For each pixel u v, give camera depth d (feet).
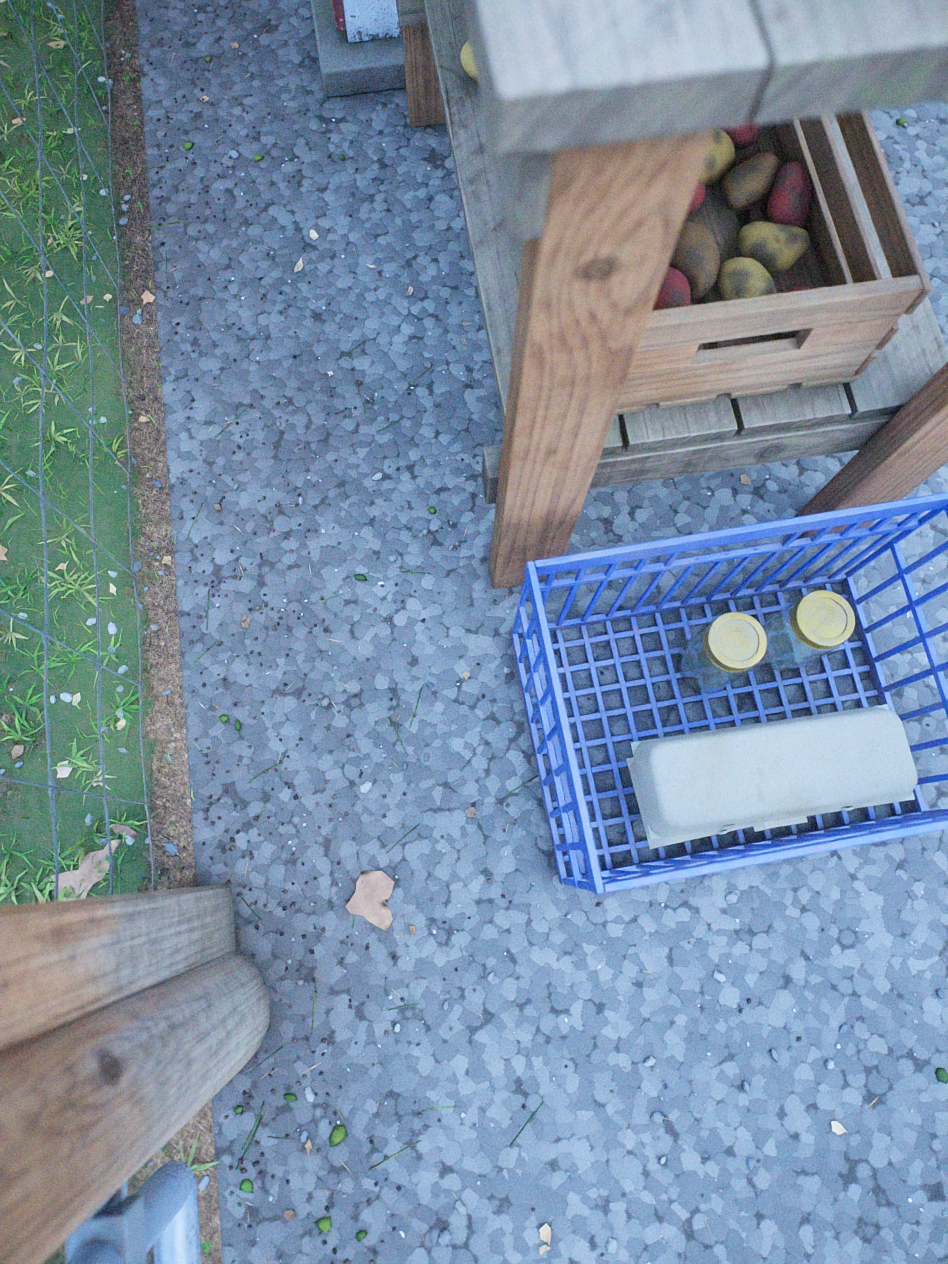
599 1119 3.129
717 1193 3.064
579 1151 3.100
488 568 3.724
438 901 3.339
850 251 2.781
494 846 3.397
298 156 4.339
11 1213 1.375
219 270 4.147
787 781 2.971
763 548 3.036
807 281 2.981
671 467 3.031
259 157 4.320
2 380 3.965
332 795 3.451
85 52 4.513
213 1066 2.491
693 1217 3.043
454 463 3.864
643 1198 3.059
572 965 3.275
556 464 2.564
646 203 1.550
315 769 3.479
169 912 2.590
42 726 3.516
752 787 2.964
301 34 4.563
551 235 1.592
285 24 4.582
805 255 3.011
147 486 3.827
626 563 3.732
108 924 2.128
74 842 3.388
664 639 3.603
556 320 1.855
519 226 1.510
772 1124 3.126
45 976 1.772
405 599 3.683
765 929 3.314
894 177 4.315
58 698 3.549
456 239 4.201
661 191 1.527
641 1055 3.189
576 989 3.252
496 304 2.989
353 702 3.557
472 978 3.261
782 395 2.892
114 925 2.164
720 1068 3.177
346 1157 3.092
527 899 3.342
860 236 2.713
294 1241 3.019
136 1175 3.074
